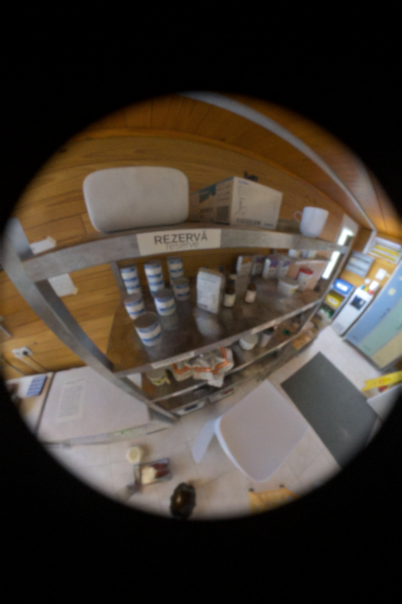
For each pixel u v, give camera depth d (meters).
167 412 0.741
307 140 0.264
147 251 0.164
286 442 0.344
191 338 0.398
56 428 0.390
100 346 0.802
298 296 0.623
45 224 0.318
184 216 0.227
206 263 0.775
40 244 0.343
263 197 0.282
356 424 0.819
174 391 0.540
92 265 0.142
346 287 1.806
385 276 1.253
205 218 0.397
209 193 0.329
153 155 0.354
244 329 0.432
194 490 0.577
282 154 0.412
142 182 0.162
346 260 1.824
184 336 0.404
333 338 1.971
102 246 0.135
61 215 0.335
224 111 0.214
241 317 0.482
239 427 0.413
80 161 0.259
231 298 0.495
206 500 0.546
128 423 0.518
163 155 0.367
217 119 0.253
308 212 0.300
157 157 0.364
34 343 0.538
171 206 0.205
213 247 0.200
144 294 0.598
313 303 0.594
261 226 0.337
